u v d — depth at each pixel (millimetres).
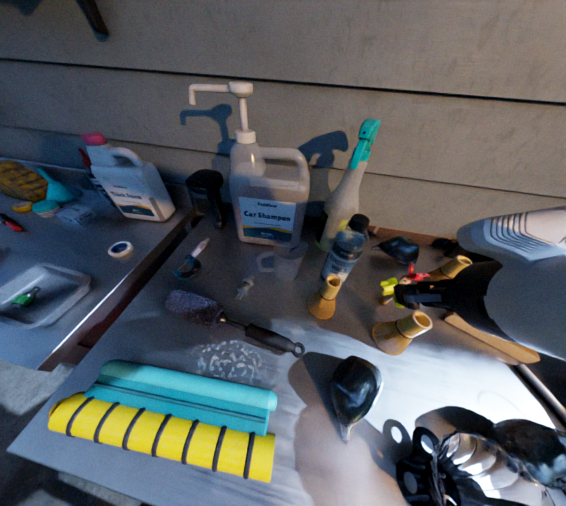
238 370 299
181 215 586
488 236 133
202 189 420
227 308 373
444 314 388
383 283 355
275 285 418
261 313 369
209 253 477
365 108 353
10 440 786
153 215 531
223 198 582
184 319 354
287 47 311
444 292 191
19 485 707
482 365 322
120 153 430
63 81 431
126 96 425
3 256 438
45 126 523
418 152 384
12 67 432
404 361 321
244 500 211
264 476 202
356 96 344
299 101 366
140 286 515
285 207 397
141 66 371
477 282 155
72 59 388
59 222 534
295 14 285
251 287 394
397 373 308
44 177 568
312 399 278
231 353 316
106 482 215
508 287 129
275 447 241
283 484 221
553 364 329
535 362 330
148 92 410
